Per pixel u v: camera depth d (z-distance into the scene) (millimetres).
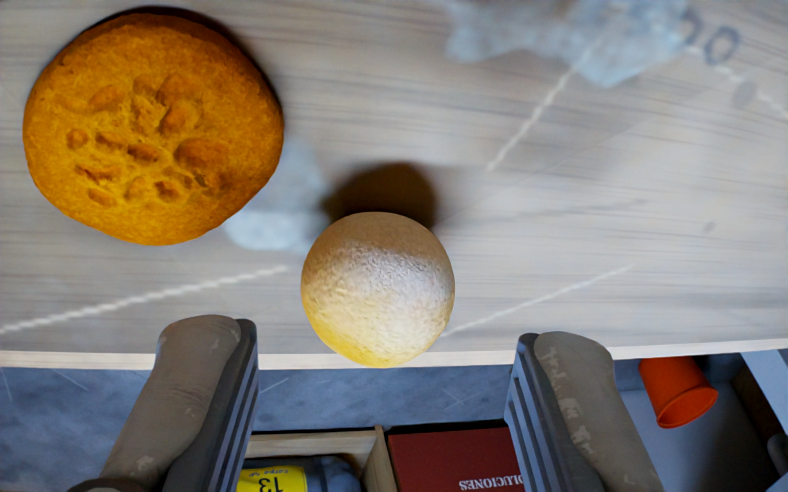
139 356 145
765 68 125
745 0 113
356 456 1927
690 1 111
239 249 129
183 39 92
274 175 120
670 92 125
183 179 106
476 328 164
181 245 125
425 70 111
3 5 85
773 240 168
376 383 1754
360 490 1842
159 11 93
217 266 132
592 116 126
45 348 136
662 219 151
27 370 1435
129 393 1570
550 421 82
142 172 103
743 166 145
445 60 111
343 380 1714
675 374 1870
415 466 1814
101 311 132
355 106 113
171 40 91
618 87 122
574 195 140
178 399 79
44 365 140
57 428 1609
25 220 112
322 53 105
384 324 111
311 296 116
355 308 111
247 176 110
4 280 120
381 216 118
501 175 131
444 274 117
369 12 102
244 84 99
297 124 113
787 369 1428
